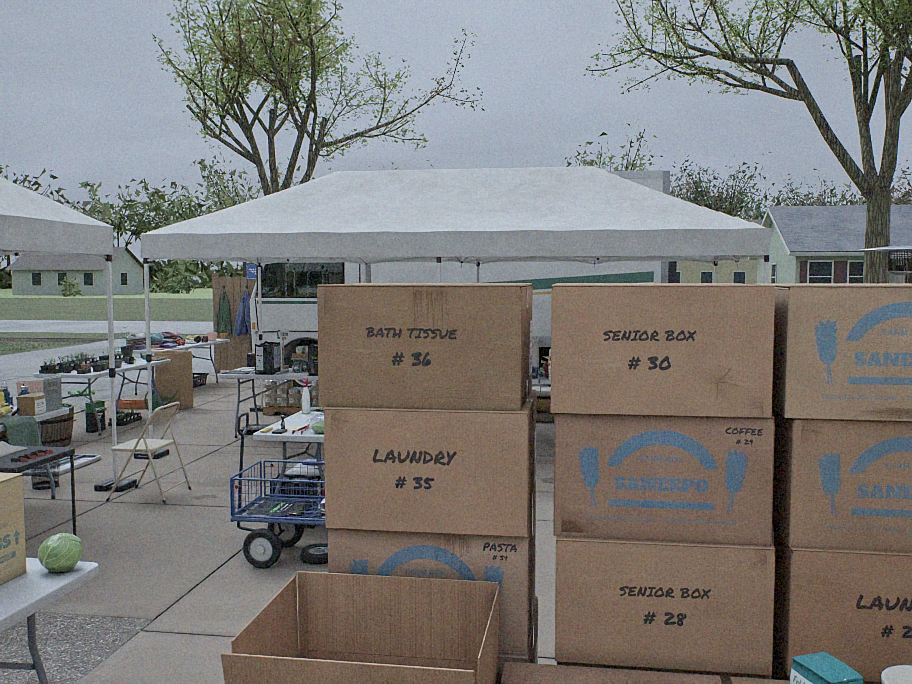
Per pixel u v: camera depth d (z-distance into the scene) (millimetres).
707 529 1966
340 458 2073
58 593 2985
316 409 6860
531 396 2265
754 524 1949
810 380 1900
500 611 2059
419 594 2045
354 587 2069
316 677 1630
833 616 1927
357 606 2071
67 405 9183
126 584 5017
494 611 1898
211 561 5421
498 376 2010
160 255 8381
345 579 2071
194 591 4905
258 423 10188
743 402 1926
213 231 8345
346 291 2054
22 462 5123
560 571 2009
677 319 1932
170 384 11588
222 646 4175
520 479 2012
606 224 7870
